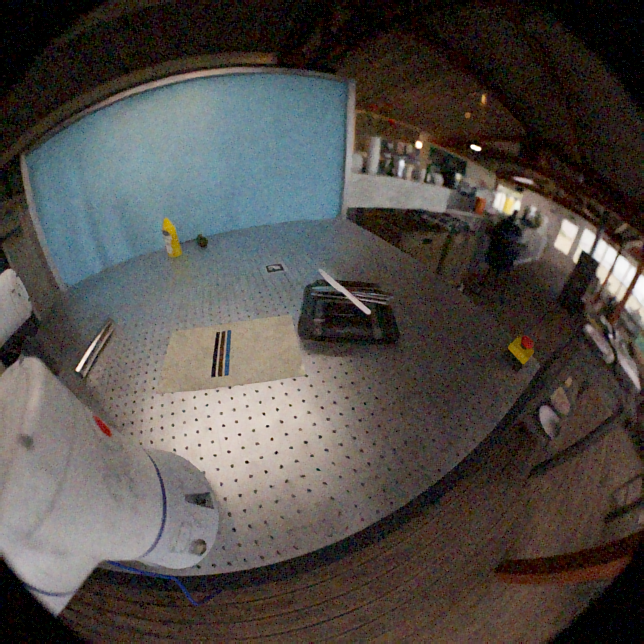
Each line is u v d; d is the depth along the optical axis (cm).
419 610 36.8
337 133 91.9
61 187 42.0
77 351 40.9
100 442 10.2
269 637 27.9
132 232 81.6
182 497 18.1
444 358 45.9
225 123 69.3
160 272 74.8
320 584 55.6
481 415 34.4
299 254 83.8
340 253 85.7
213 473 26.9
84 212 59.2
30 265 113.5
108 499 7.8
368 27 34.8
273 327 52.0
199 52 76.2
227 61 96.9
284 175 100.2
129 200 70.7
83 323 50.3
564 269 492.3
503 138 208.3
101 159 49.1
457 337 51.3
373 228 132.7
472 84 105.5
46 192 36.5
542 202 489.7
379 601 45.7
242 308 57.3
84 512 5.1
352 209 144.1
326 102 77.0
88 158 43.8
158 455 21.6
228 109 64.6
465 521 72.3
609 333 57.4
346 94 76.1
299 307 58.2
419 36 57.2
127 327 50.0
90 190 54.7
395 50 87.2
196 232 100.2
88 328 48.6
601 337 52.0
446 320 56.4
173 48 55.1
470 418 34.2
